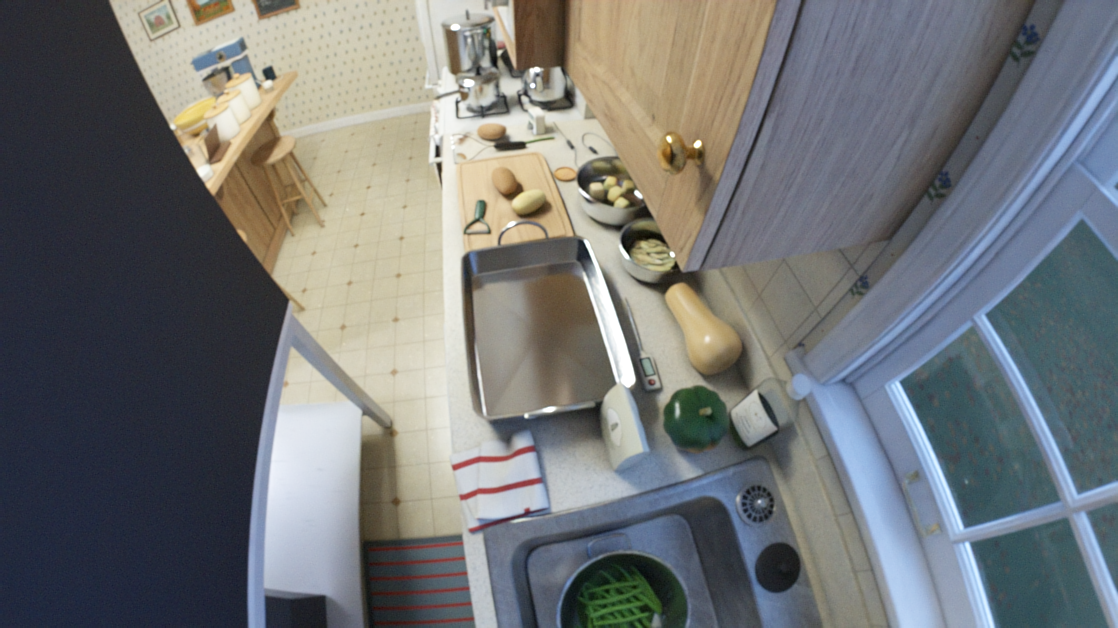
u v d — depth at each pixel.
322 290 2.037
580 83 0.566
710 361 0.697
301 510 1.113
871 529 0.382
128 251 0.384
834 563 0.454
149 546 0.302
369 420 1.581
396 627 1.044
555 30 0.595
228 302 0.634
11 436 0.155
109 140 0.334
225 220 0.642
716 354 0.689
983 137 0.229
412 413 1.612
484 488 0.620
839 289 0.481
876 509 0.399
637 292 0.898
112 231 0.352
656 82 0.325
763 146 0.238
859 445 0.465
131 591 0.238
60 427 0.225
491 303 0.877
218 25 2.155
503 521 0.586
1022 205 0.217
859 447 0.463
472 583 0.522
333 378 1.135
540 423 0.705
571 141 1.309
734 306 0.763
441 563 1.217
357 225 2.372
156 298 0.440
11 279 0.184
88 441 0.263
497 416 0.636
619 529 0.732
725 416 0.608
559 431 0.695
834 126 0.230
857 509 0.412
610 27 0.400
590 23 0.464
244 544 0.507
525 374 0.768
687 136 0.292
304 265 2.158
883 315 0.399
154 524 0.328
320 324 1.893
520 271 0.936
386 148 2.955
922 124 0.235
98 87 0.295
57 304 0.251
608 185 1.069
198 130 1.518
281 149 1.914
